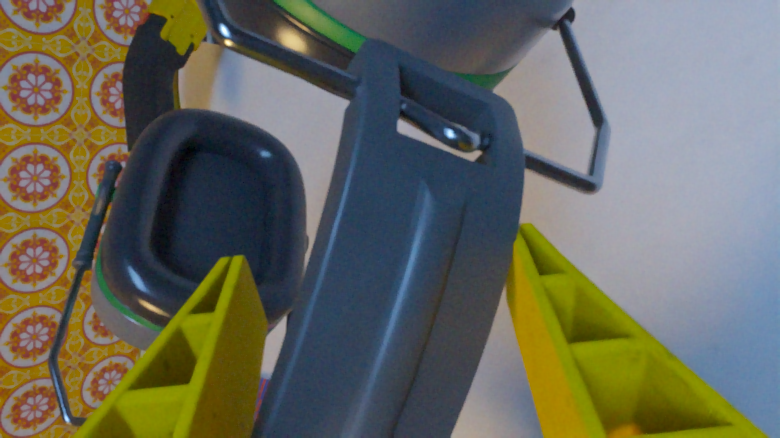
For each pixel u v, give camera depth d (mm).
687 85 373
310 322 75
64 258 683
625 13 391
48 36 602
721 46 360
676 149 382
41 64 604
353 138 78
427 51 117
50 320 689
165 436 73
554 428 73
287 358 76
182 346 82
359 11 109
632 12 388
